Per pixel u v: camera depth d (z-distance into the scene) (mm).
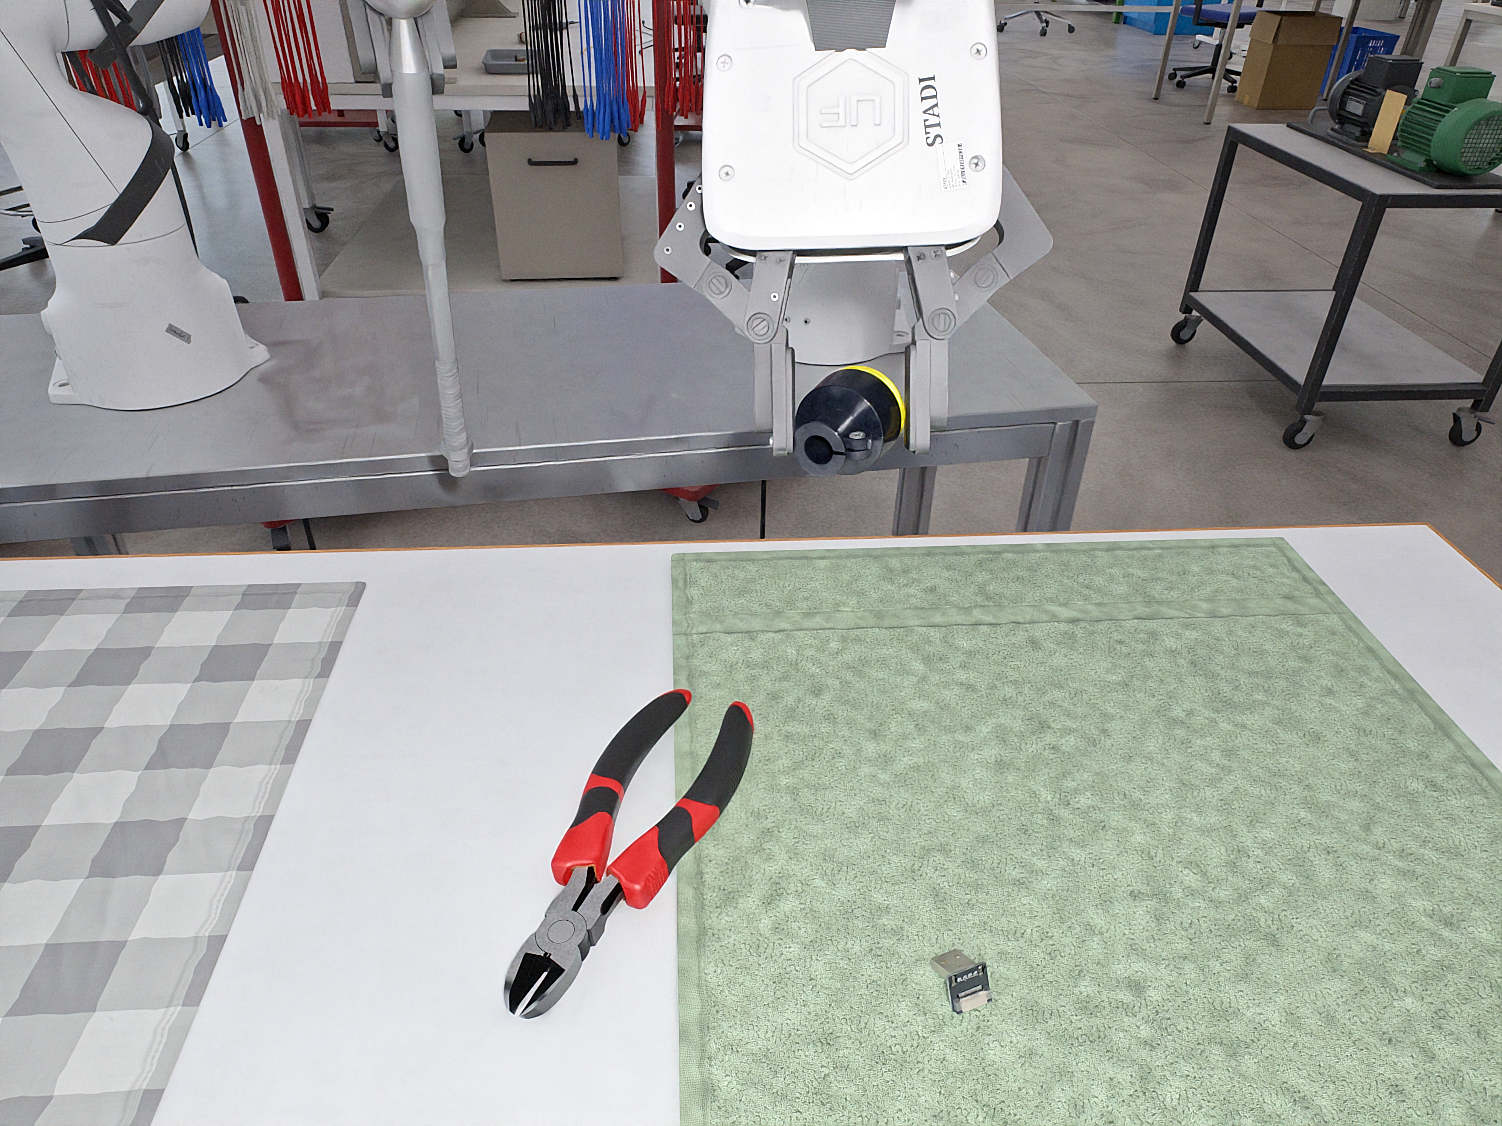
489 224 3325
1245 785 479
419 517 2252
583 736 503
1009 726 509
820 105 333
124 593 591
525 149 2673
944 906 420
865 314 1005
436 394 942
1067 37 9002
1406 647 574
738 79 334
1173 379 2947
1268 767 489
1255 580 618
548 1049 370
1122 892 427
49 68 765
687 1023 375
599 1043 372
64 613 574
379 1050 369
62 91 774
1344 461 2553
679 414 917
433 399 933
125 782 471
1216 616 587
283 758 486
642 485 907
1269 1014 383
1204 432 2671
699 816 438
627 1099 356
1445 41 9276
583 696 527
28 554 2105
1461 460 2569
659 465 899
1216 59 6971
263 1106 351
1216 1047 371
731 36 333
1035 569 623
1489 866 442
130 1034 371
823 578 611
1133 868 437
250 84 1872
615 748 473
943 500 2357
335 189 4448
